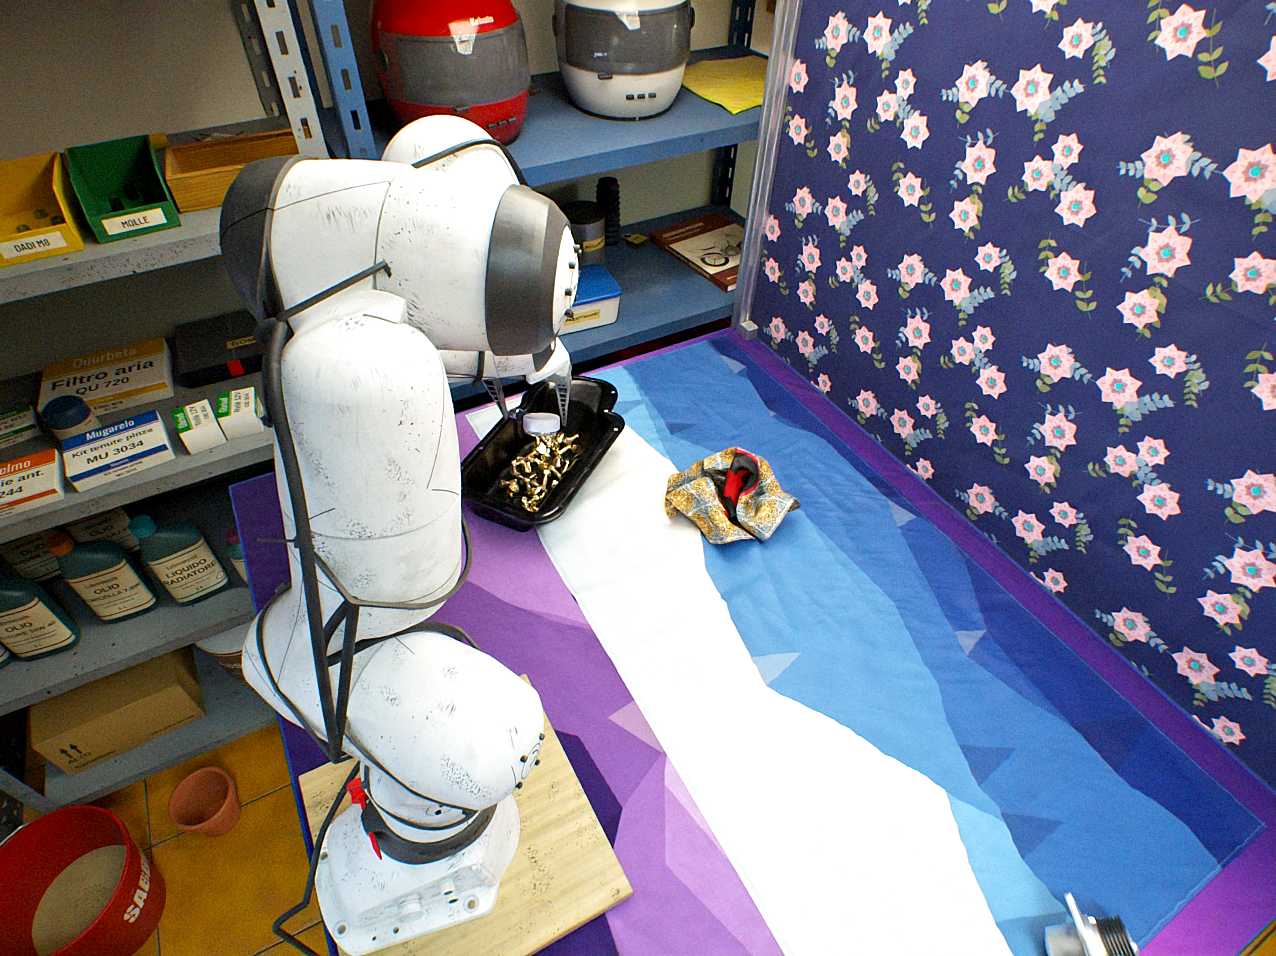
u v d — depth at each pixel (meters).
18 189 0.996
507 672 0.536
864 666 0.964
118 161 1.036
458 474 0.447
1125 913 0.756
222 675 1.801
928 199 1.010
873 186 1.090
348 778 0.746
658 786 0.851
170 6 1.131
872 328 1.195
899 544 1.113
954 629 1.006
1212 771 0.865
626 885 0.761
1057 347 0.911
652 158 1.232
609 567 1.078
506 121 1.144
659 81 1.228
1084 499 0.949
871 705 0.925
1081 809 0.833
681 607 1.029
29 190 1.002
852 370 1.274
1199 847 0.803
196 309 1.455
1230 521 0.794
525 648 0.981
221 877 1.583
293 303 0.409
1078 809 0.833
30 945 1.400
